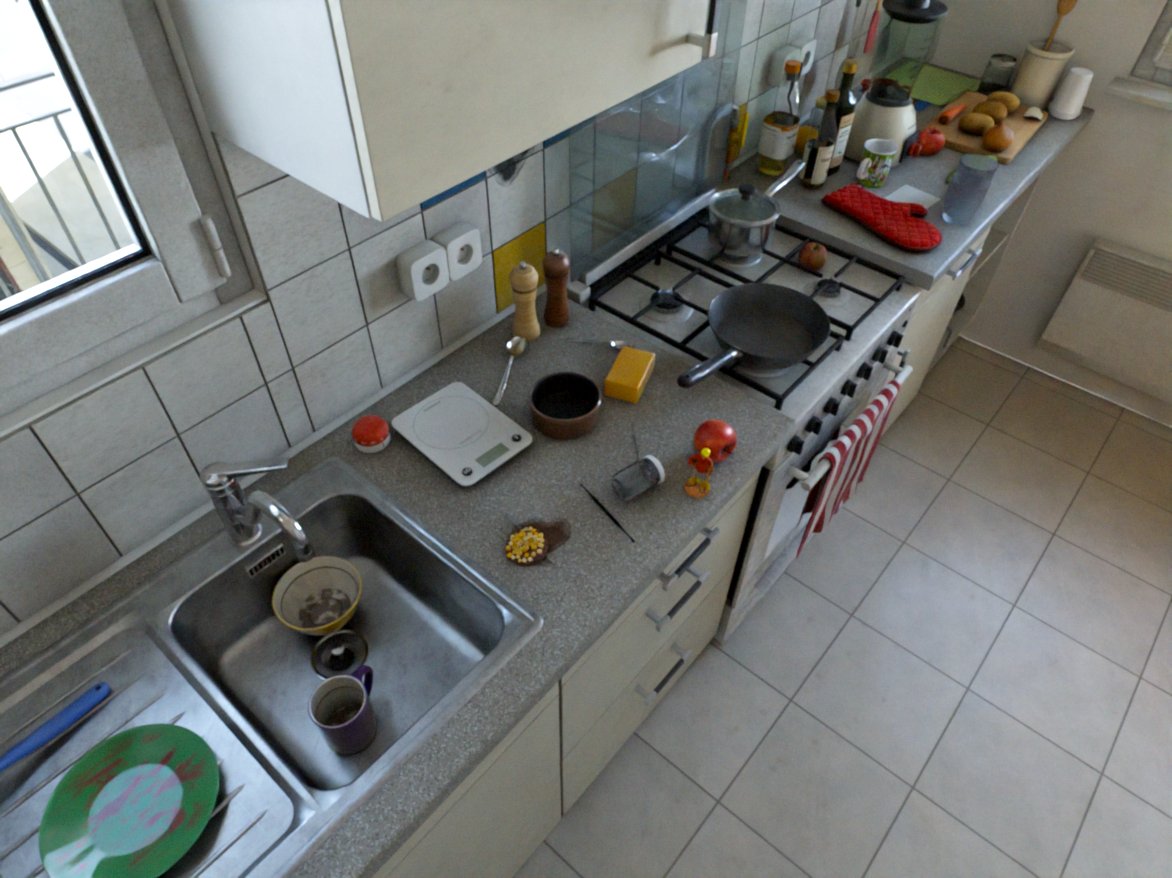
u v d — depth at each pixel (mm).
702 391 1473
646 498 1294
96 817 940
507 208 1471
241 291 1160
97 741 1010
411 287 1331
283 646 1278
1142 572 2284
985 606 2200
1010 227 2666
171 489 1195
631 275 1727
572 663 1119
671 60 1089
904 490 2489
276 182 1079
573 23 909
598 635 1147
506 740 1184
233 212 1074
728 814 1812
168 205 993
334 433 1388
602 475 1327
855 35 2259
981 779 1873
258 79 838
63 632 1114
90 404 1029
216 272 1090
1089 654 2102
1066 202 2528
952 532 2377
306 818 945
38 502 1040
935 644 2117
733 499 1506
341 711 1197
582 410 1425
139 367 1061
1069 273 2641
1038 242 2652
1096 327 2597
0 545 1029
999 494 2482
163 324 1091
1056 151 2165
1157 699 2016
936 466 2561
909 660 2084
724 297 1608
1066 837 1785
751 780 1865
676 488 1309
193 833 920
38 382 998
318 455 1352
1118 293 2496
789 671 2059
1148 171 2337
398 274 1336
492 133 896
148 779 971
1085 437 2659
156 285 1032
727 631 2009
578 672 1292
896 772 1882
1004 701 2008
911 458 2584
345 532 1355
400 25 737
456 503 1282
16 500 1016
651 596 1401
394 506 1272
